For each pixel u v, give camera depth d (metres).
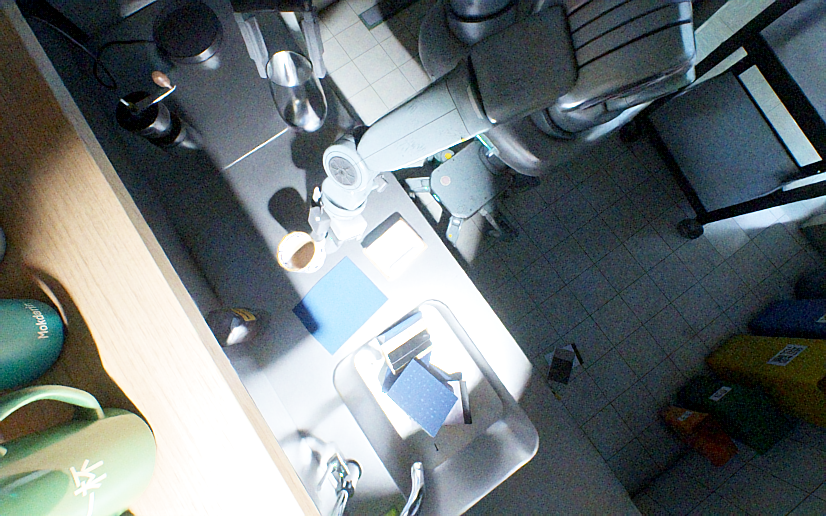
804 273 1.574
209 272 0.723
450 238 1.354
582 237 1.601
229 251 0.730
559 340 1.526
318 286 0.716
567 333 1.531
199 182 0.755
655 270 1.576
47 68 0.278
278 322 0.706
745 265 1.580
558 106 0.256
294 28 1.177
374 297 0.713
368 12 1.772
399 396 0.756
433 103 0.268
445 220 1.613
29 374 0.216
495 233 1.461
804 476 1.113
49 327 0.224
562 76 0.223
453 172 1.371
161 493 0.219
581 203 1.627
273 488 0.220
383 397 0.860
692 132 1.477
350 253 0.729
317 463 0.656
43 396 0.175
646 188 1.639
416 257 0.728
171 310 0.238
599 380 1.498
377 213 0.743
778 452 1.226
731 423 1.258
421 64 1.744
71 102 0.279
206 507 0.218
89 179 0.253
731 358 1.407
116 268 0.242
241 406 0.230
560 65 0.221
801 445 1.199
